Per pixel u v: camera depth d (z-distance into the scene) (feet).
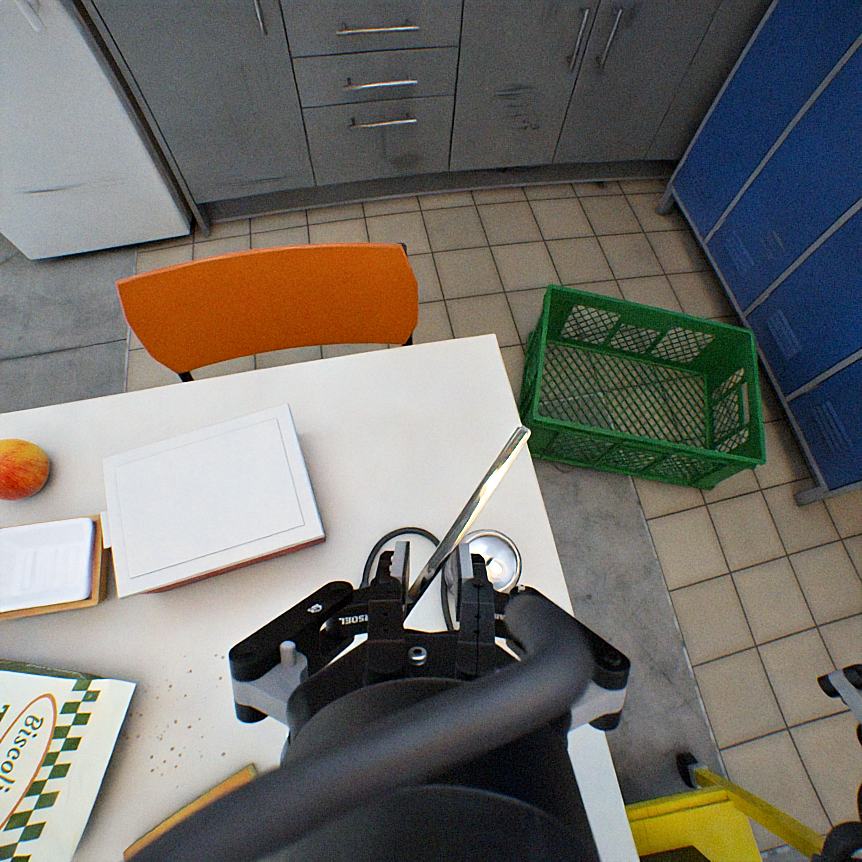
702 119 5.179
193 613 1.664
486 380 2.104
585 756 1.558
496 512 1.884
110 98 3.698
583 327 4.748
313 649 0.563
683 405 4.852
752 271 4.592
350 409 2.014
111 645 1.599
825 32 3.483
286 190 5.293
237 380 2.034
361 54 3.896
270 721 1.545
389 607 0.565
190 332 2.336
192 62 3.653
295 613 0.568
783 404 4.497
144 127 4.193
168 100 3.875
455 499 1.895
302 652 0.545
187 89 3.831
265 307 2.341
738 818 2.887
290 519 1.580
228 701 1.560
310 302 2.369
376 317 2.503
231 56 3.680
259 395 2.014
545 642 0.171
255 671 0.480
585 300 4.376
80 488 1.808
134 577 1.473
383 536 1.807
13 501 1.769
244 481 1.619
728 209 4.736
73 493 1.798
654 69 4.516
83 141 3.955
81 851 1.381
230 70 3.775
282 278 2.206
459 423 2.019
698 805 2.944
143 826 1.407
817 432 4.147
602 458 4.311
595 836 1.465
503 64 4.223
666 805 2.934
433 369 2.109
